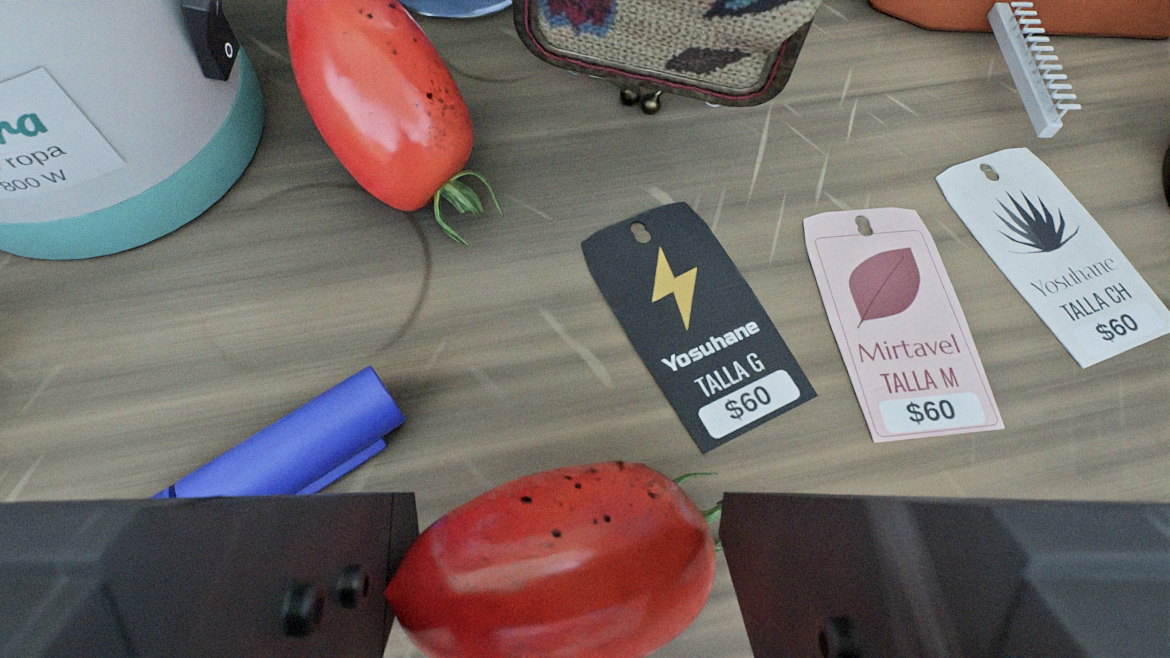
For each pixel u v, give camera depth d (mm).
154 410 176
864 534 71
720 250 203
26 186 166
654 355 187
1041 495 174
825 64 242
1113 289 202
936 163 223
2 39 138
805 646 89
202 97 185
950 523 55
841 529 77
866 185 218
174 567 53
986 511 50
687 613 132
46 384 178
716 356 187
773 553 103
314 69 175
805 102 233
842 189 217
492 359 186
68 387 178
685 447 176
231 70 186
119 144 170
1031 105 219
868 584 70
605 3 189
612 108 229
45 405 175
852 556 74
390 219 205
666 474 173
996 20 237
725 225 209
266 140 217
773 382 184
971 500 67
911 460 177
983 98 237
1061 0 237
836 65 242
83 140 163
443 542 115
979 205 215
